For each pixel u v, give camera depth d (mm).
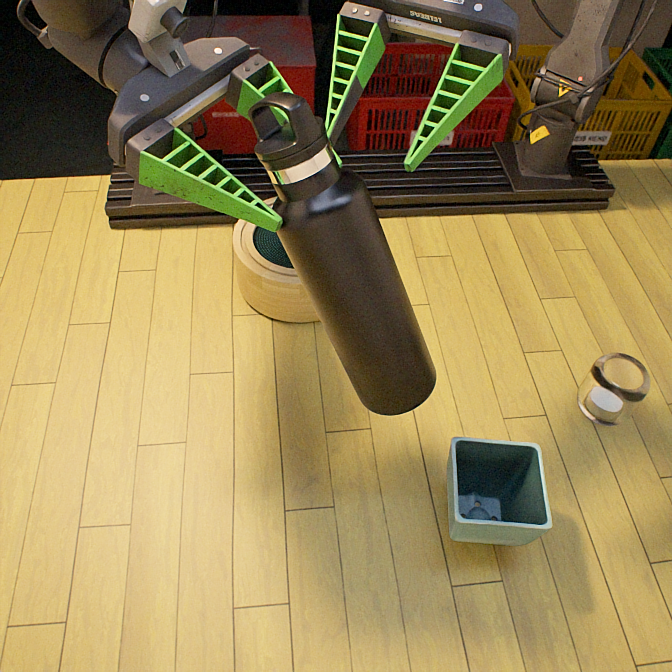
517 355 774
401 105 2168
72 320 781
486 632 565
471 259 881
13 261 844
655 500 655
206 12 3328
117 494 637
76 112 2660
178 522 621
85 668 532
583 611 579
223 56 450
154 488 643
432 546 615
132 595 573
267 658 544
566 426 710
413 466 671
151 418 696
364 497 646
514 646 558
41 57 2962
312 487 651
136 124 406
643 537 628
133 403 707
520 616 575
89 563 590
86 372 732
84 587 576
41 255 853
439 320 805
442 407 720
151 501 633
